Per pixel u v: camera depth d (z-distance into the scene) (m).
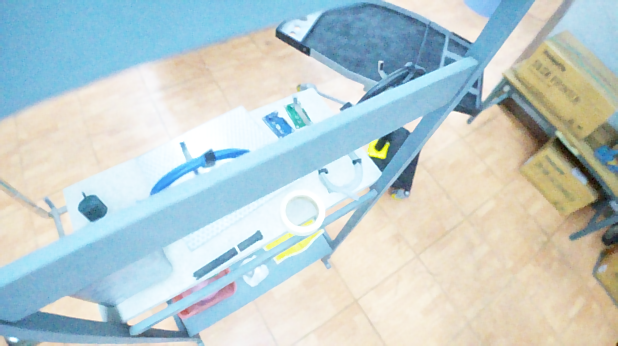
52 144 1.581
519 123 2.109
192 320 1.060
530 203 1.776
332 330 1.316
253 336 1.267
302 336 1.290
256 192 0.334
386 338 1.323
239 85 1.947
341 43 1.155
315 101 0.867
